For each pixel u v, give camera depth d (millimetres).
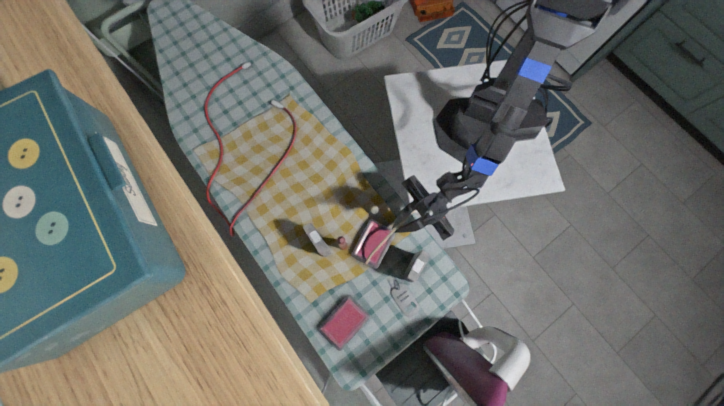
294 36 1939
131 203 236
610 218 1675
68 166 217
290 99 815
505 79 648
